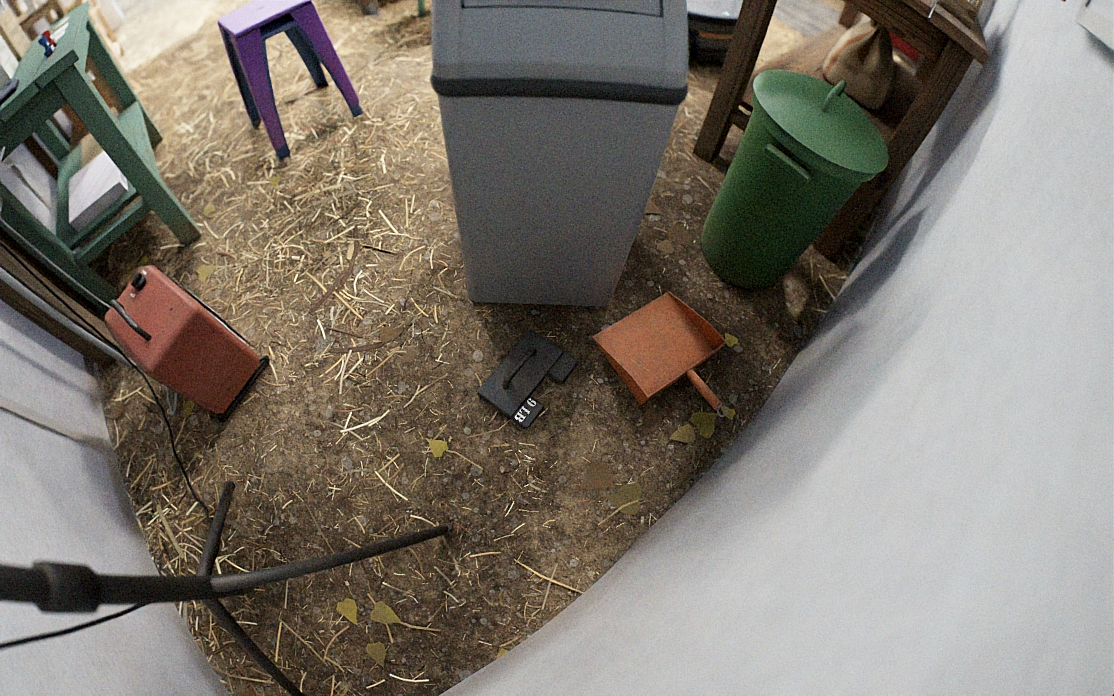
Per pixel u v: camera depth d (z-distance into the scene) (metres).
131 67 2.224
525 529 0.840
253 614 0.769
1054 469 0.072
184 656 0.645
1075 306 0.095
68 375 0.926
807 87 0.658
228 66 1.902
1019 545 0.073
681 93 0.516
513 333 1.053
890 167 0.745
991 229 0.274
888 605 0.139
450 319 1.083
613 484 0.867
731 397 0.927
